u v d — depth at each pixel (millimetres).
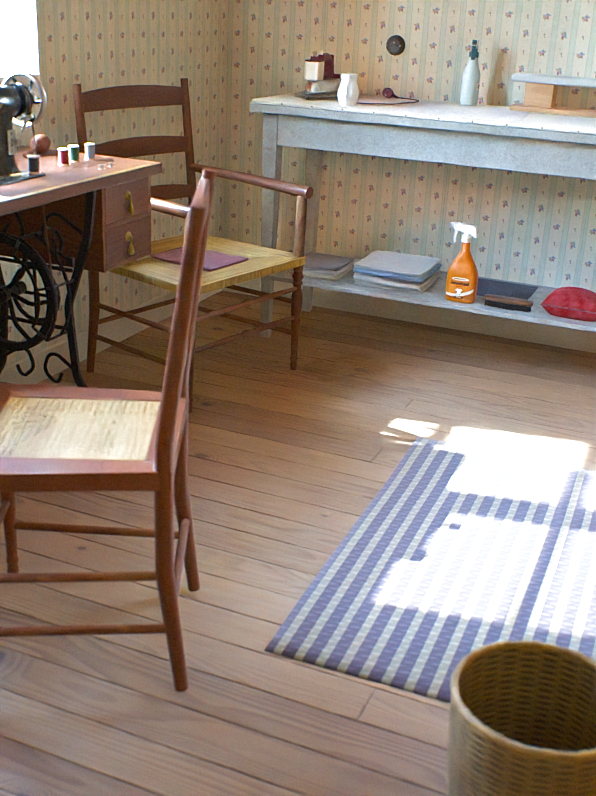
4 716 1825
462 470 2840
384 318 4151
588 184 3692
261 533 2477
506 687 1601
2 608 2135
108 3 3319
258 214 4257
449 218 3938
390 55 3828
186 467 2118
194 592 2223
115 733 1797
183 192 3545
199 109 3989
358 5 3817
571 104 3629
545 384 3523
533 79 3503
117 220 2728
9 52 3083
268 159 3607
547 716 1607
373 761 1760
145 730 1808
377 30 3818
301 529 2504
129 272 3150
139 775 1705
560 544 2479
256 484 2719
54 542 2393
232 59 4084
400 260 3778
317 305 4265
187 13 3775
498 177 3813
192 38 3841
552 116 3442
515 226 3846
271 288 3791
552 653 1575
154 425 1923
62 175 2573
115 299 3688
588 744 1566
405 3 3746
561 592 2278
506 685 1600
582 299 3389
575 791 1374
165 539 1785
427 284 3692
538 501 2684
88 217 2644
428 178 3920
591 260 3774
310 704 1893
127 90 3293
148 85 3356
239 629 2104
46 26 3057
